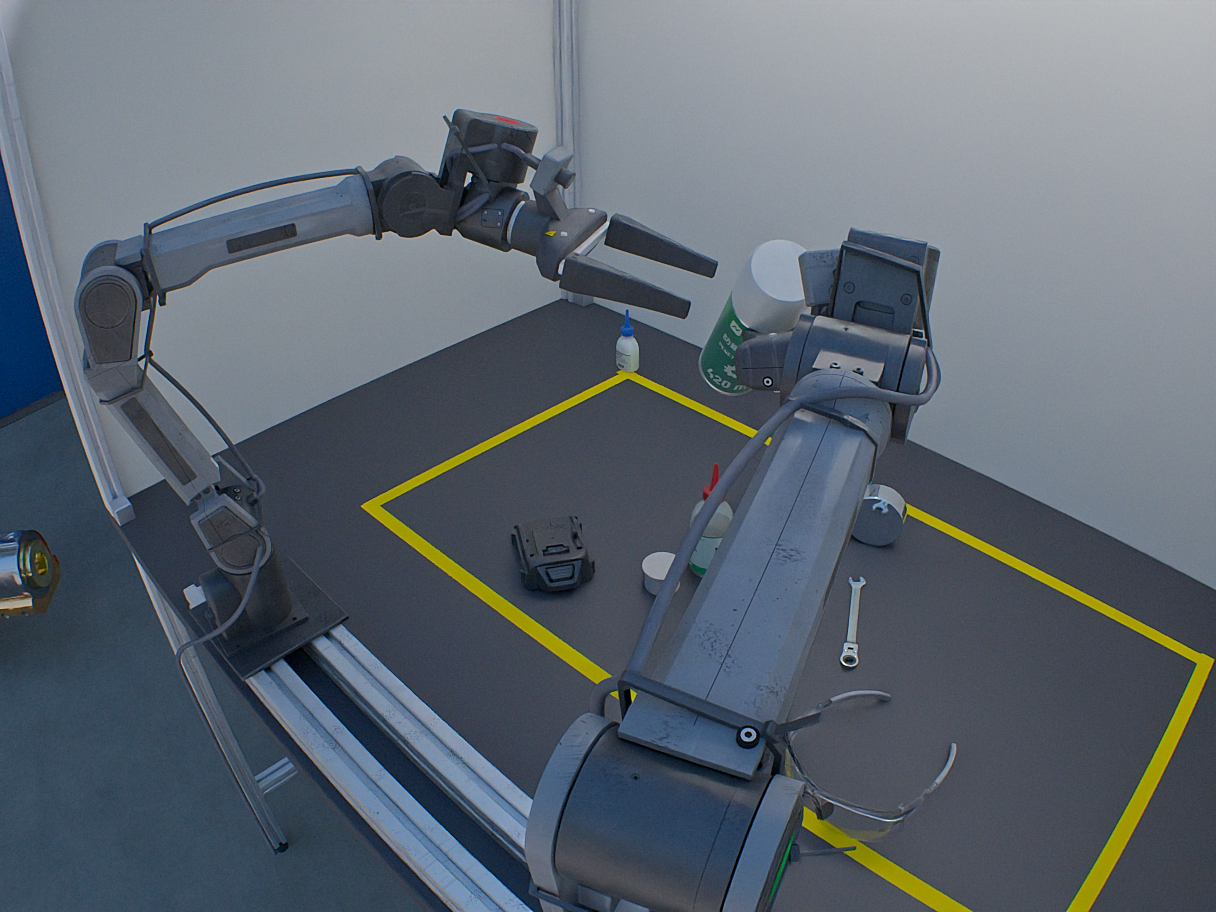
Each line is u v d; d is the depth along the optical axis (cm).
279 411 133.2
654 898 27.8
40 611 186.1
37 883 151.8
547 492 119.8
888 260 48.9
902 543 111.0
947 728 86.9
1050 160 96.4
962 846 75.2
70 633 214.0
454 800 80.0
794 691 34.5
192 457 78.8
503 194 78.7
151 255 67.2
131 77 94.0
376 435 131.1
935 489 120.2
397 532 112.9
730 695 31.0
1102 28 83.8
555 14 137.8
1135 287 95.3
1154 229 90.4
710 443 129.2
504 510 116.7
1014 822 76.8
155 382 115.2
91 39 87.7
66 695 196.1
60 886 152.2
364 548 110.3
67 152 92.0
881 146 112.3
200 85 101.7
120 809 170.7
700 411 136.2
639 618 100.8
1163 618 98.0
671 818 27.7
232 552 83.5
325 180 122.4
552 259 75.1
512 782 82.6
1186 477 99.6
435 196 75.1
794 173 124.2
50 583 193.2
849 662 94.9
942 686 91.6
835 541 37.2
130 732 188.8
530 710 89.9
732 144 129.5
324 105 116.7
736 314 75.5
